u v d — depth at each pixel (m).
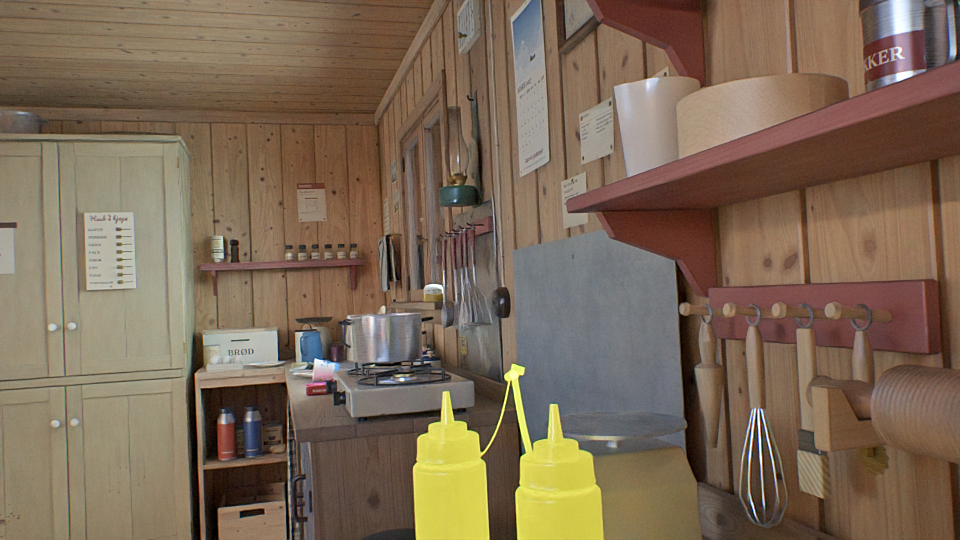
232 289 3.958
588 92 1.444
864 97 0.505
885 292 0.736
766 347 0.950
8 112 3.380
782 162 0.666
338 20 2.768
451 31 2.478
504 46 1.942
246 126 4.015
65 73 3.228
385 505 1.797
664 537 0.836
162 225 3.435
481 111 2.167
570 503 0.541
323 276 4.088
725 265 1.034
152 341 3.404
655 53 1.191
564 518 0.540
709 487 1.049
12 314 3.257
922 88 0.460
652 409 1.182
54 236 3.307
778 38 0.905
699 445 1.110
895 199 0.745
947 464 0.701
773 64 0.916
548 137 1.647
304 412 2.016
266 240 4.014
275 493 3.876
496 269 2.069
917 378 0.524
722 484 1.056
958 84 0.436
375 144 4.197
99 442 3.329
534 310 1.701
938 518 0.711
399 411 1.830
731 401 1.035
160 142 3.461
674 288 1.103
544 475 0.548
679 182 0.764
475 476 0.649
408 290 3.419
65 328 3.304
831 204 0.831
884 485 0.773
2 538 3.213
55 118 3.743
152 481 3.381
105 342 3.352
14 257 3.268
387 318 2.147
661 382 1.151
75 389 3.305
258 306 3.990
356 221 4.148
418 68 3.033
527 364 1.763
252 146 4.014
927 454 0.522
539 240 1.752
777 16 0.905
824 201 0.841
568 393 1.521
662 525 0.837
